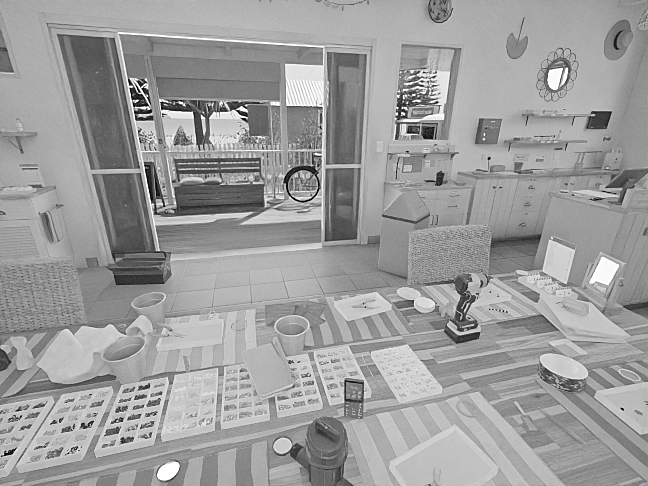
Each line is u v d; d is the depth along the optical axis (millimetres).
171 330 1194
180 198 5540
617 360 1111
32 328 1264
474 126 3993
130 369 954
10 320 1243
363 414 894
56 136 3001
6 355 1047
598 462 779
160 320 1237
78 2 2718
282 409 894
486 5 3526
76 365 975
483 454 769
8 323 1243
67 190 3174
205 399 918
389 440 822
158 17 2878
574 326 1198
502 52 3752
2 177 3012
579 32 3897
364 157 3838
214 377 988
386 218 3234
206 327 1248
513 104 4018
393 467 736
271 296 2941
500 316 1347
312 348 1148
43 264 1223
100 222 3361
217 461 765
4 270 1204
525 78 3935
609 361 1106
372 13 3281
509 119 4077
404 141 3836
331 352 1114
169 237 4358
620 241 2439
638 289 2694
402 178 3981
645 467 767
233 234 4500
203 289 3048
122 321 1289
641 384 981
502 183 3937
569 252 1568
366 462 768
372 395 956
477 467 757
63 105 2930
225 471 746
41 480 727
